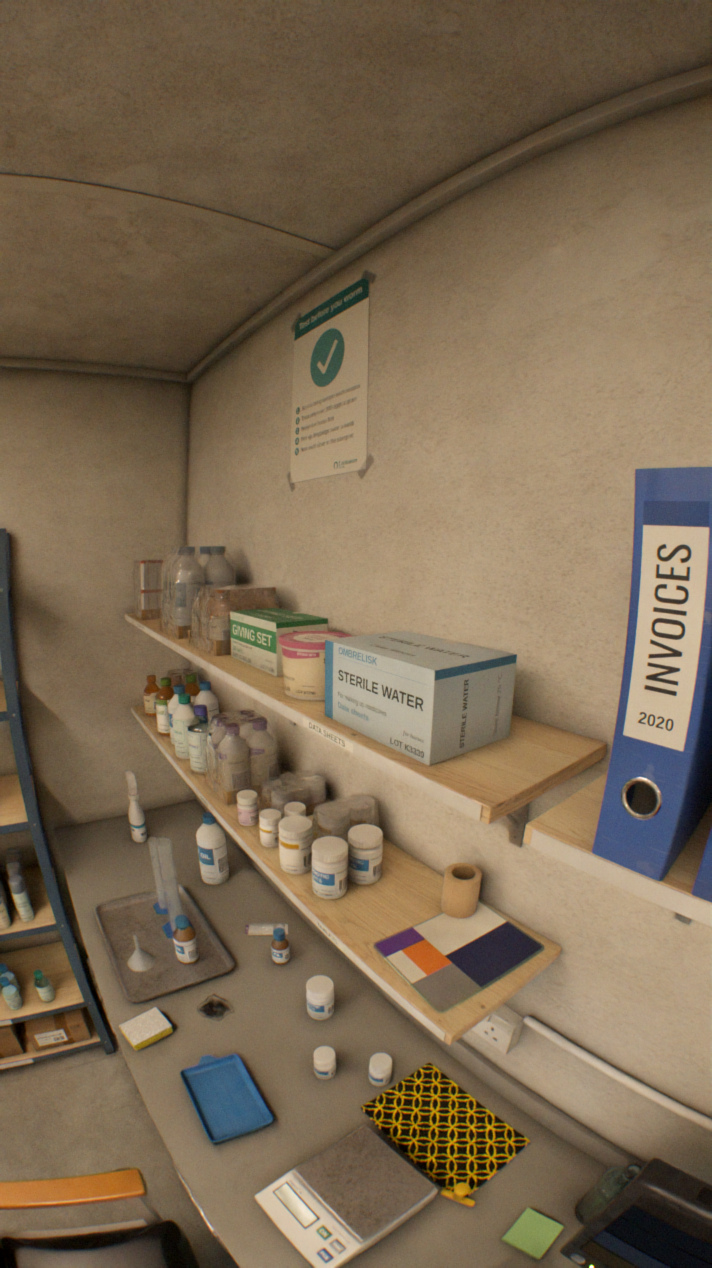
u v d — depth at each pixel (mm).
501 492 704
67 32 272
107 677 1714
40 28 250
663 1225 212
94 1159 941
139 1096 1255
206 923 1218
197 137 537
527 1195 479
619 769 340
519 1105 675
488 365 693
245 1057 814
